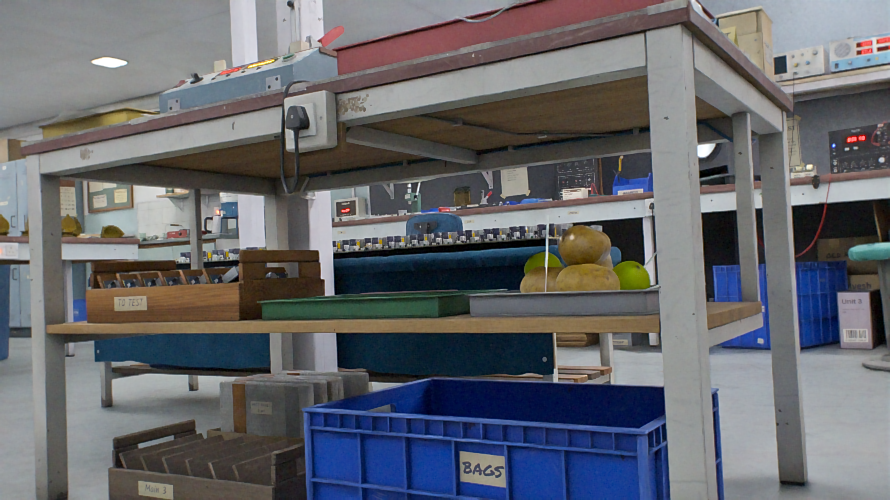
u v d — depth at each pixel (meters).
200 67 6.905
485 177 5.753
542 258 1.377
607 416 1.486
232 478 1.558
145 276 1.633
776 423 1.580
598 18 1.065
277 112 1.341
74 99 7.870
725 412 2.346
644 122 1.657
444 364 2.211
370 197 6.391
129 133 1.535
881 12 4.510
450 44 1.186
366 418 1.311
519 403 1.582
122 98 7.907
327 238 2.372
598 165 5.142
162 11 5.474
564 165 5.248
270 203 2.297
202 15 5.586
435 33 1.200
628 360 3.747
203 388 3.433
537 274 1.322
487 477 1.191
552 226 2.153
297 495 1.500
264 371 2.675
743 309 1.209
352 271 2.372
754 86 1.366
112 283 1.695
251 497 1.467
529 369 2.072
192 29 5.879
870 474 1.621
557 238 2.133
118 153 1.560
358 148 1.820
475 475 1.202
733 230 4.921
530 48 1.088
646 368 3.426
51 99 7.833
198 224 2.057
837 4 4.626
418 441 1.257
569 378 2.174
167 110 1.508
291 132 1.274
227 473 1.555
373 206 6.375
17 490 1.809
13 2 5.204
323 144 1.248
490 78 1.127
